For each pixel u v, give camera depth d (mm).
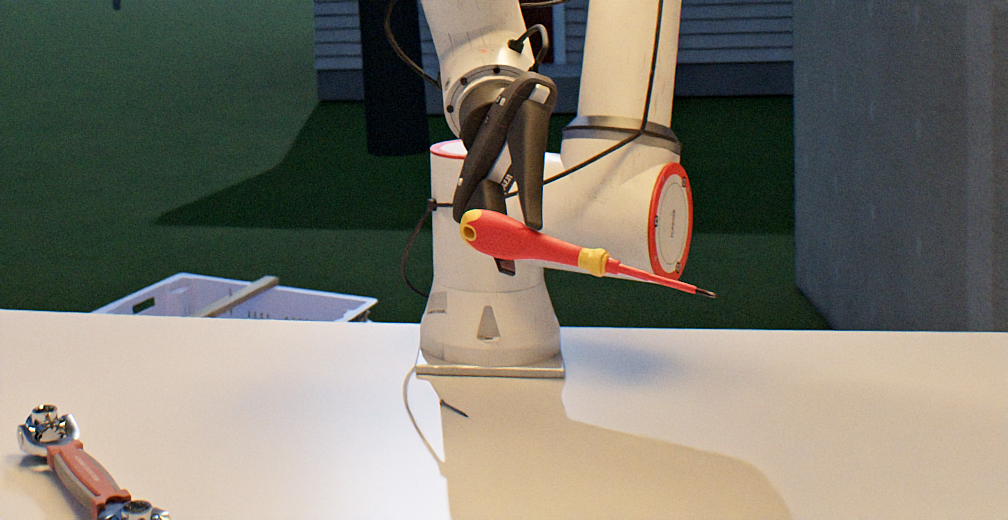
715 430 947
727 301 4008
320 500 857
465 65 870
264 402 1060
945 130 2599
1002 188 2276
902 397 990
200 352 1208
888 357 1090
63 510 855
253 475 905
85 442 981
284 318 3049
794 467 869
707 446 916
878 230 3138
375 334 1244
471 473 892
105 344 1244
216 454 948
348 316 2799
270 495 869
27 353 1222
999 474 833
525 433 963
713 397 1018
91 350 1226
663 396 1028
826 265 3722
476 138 829
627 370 1098
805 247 4016
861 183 3299
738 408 990
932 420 938
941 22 2609
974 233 2430
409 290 4346
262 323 1300
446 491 863
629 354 1142
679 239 1056
